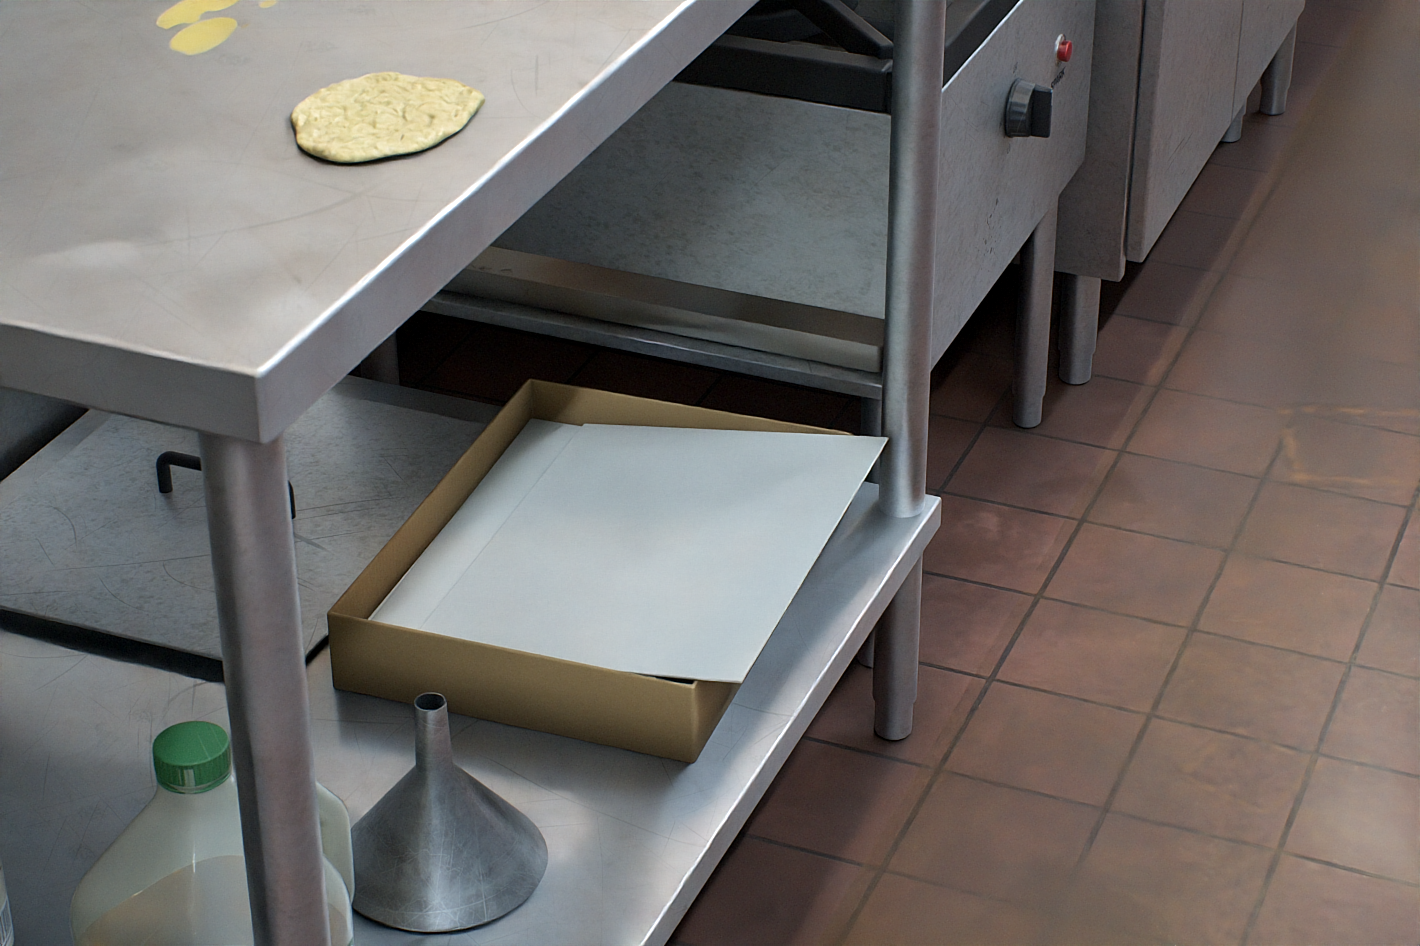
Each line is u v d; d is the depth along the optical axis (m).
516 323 2.558
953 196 2.443
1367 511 2.855
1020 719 2.542
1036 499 2.875
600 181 2.448
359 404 2.532
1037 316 2.930
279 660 1.357
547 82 1.518
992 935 2.282
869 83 2.299
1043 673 2.608
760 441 2.377
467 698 2.131
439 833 1.925
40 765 2.089
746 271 2.433
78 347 1.271
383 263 1.330
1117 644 2.649
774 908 2.313
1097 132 2.897
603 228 2.470
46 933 1.923
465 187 1.402
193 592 2.264
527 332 3.201
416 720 1.913
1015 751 2.500
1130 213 2.931
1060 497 2.881
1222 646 2.645
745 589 2.161
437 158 1.433
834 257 2.391
